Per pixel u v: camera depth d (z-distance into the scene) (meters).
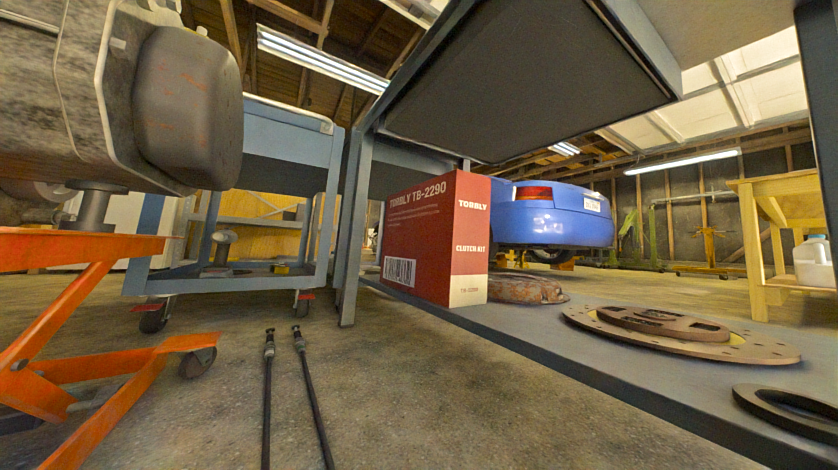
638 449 0.312
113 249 0.288
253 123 0.758
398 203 0.613
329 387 0.421
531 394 0.424
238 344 0.582
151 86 0.176
